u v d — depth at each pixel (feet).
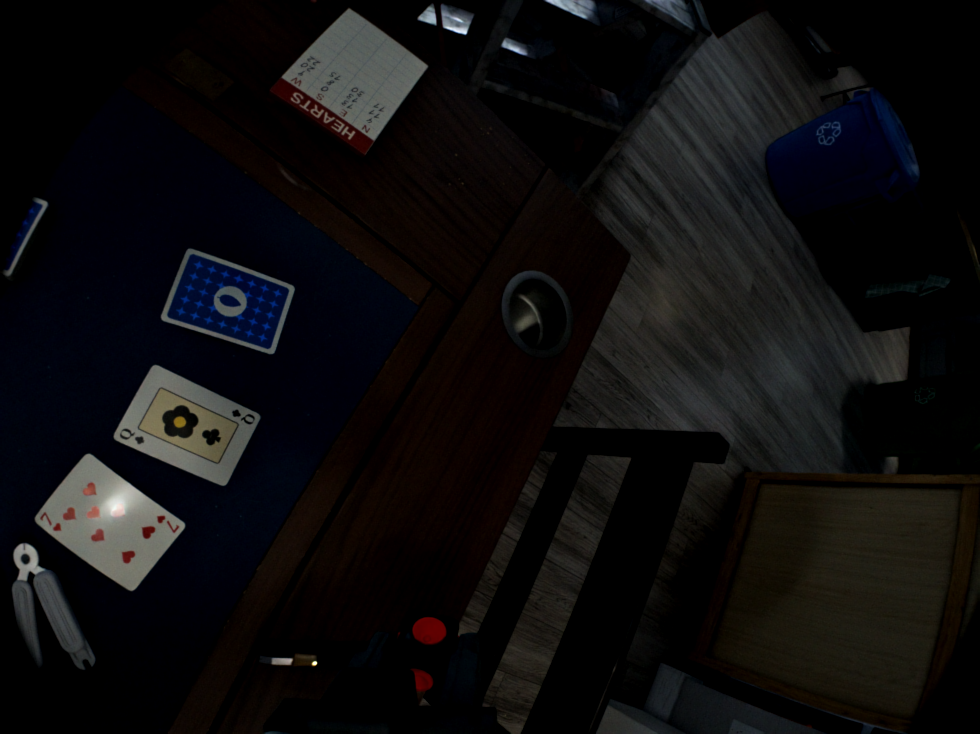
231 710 1.065
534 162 1.674
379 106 1.334
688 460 1.646
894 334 11.381
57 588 0.863
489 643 1.807
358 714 0.481
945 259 7.272
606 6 3.005
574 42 3.366
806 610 4.947
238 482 1.118
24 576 0.828
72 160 0.914
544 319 1.817
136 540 0.986
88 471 0.942
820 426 8.219
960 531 3.966
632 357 5.504
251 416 1.140
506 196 1.596
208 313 1.093
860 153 6.372
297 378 1.206
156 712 0.973
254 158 1.161
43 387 0.897
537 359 1.628
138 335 1.012
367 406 1.301
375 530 1.294
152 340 1.028
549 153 5.002
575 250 1.753
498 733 1.517
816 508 5.519
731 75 7.541
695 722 4.787
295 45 1.221
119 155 0.981
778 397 7.363
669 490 1.626
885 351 10.781
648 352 5.662
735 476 6.544
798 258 8.195
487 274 1.536
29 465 0.873
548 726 1.438
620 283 5.467
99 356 0.965
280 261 1.194
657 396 5.706
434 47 4.292
